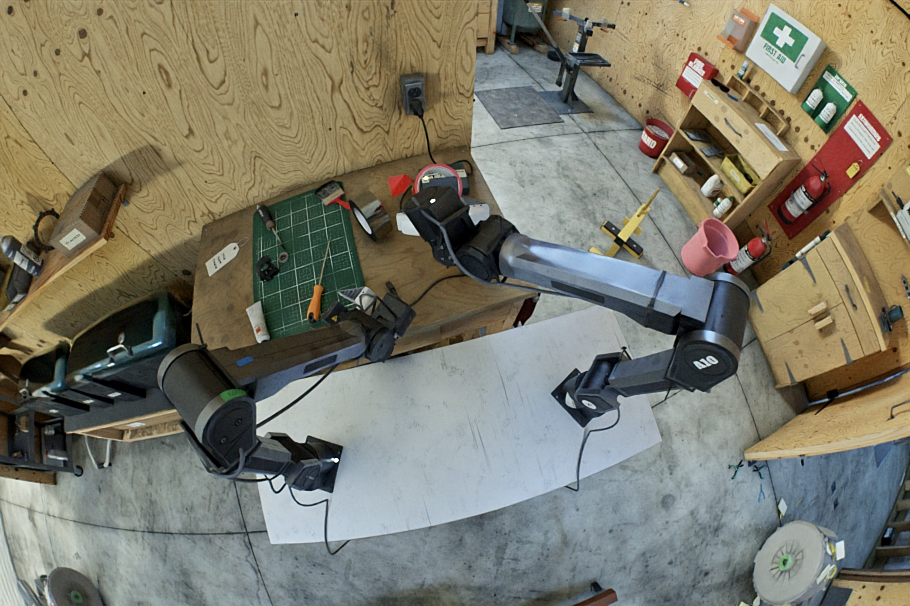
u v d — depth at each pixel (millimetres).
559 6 2712
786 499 1125
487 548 1182
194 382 196
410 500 517
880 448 1044
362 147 835
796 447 921
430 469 544
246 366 244
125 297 879
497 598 1065
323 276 739
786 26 745
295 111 653
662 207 2060
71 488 939
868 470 1017
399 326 540
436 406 596
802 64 794
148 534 991
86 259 629
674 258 1866
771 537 978
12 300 330
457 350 645
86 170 428
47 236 450
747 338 1622
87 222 413
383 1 486
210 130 581
